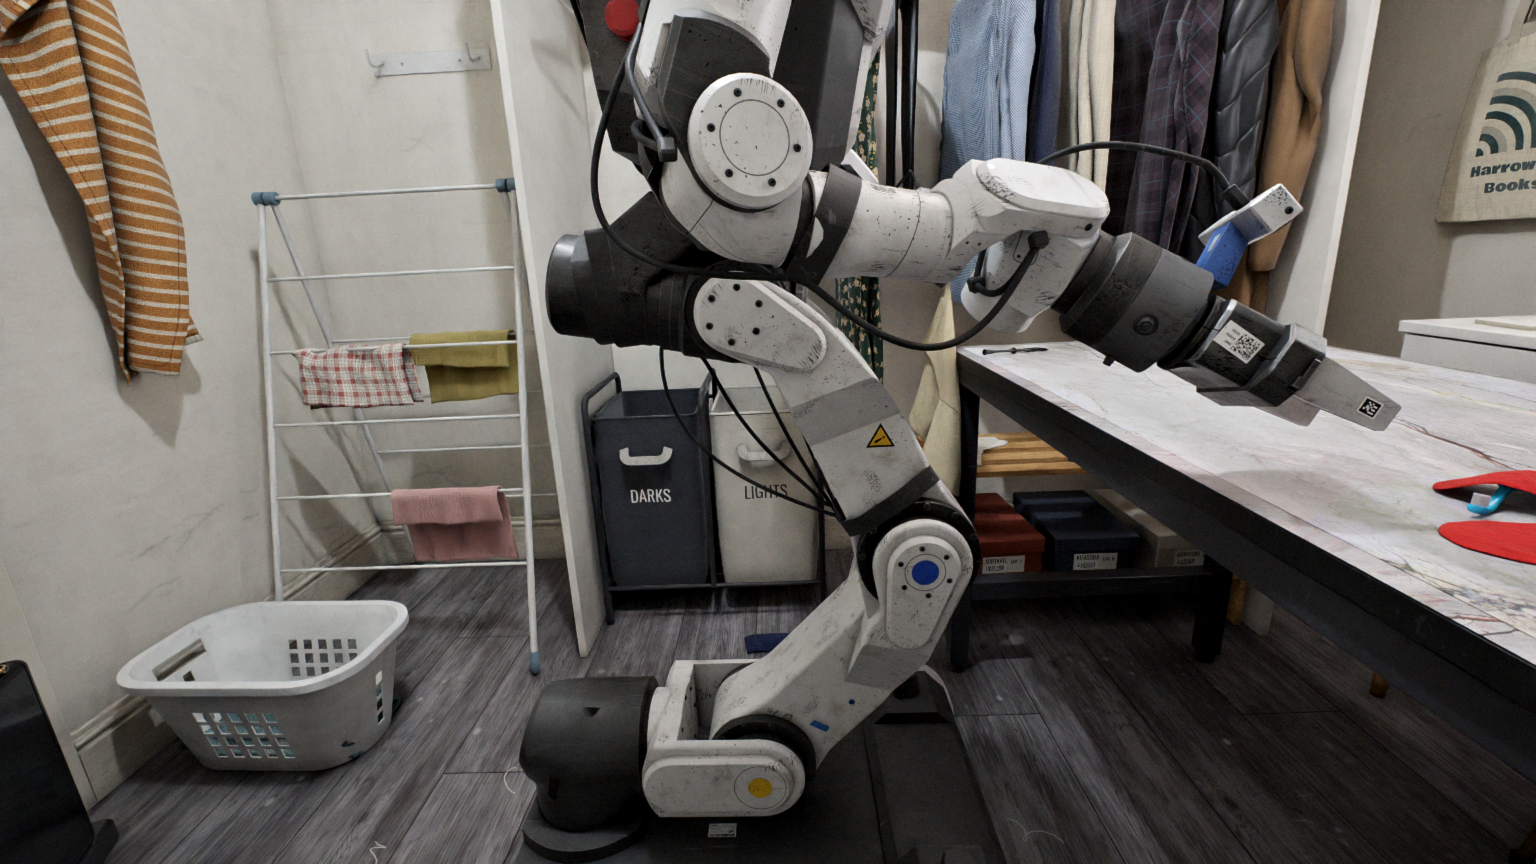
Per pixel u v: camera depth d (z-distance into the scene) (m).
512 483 2.071
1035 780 1.165
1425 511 0.477
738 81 0.388
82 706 1.206
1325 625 0.443
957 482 1.291
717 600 1.820
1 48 1.078
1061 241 0.489
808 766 0.847
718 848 0.866
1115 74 1.532
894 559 0.731
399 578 2.036
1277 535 0.470
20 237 1.135
